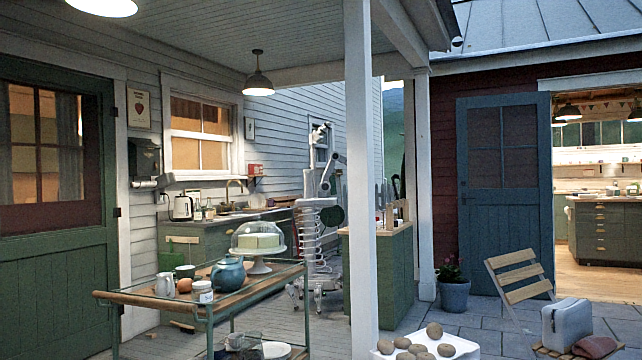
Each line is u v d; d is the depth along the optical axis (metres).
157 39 3.500
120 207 3.108
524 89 4.018
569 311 1.768
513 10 4.992
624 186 6.787
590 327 1.872
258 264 1.848
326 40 3.641
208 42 3.611
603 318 3.364
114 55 3.131
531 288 2.011
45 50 2.620
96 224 3.111
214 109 4.628
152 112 3.460
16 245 2.442
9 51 2.428
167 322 3.437
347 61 2.166
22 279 2.476
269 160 5.182
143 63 3.384
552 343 1.775
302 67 4.442
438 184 4.379
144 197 3.363
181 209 3.423
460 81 4.272
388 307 3.206
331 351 2.859
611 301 3.759
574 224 5.257
